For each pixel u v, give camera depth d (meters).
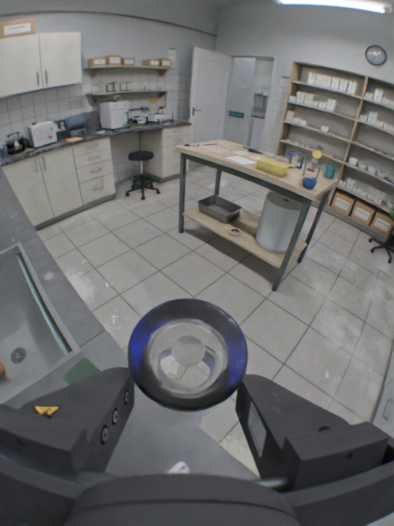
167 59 2.458
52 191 2.148
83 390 0.091
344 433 0.055
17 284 0.777
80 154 2.165
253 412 0.092
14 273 0.747
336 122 2.503
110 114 2.321
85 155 2.215
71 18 1.465
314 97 2.511
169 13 2.121
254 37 2.499
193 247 2.203
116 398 0.090
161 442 0.337
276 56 2.494
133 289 1.761
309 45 2.112
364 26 1.487
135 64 2.391
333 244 2.446
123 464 0.299
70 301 0.554
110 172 2.569
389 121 1.999
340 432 0.056
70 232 2.285
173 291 1.776
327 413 0.079
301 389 1.228
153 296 1.724
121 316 1.565
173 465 0.308
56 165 2.030
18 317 0.737
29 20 1.075
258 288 1.855
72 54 1.598
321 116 2.600
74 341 0.469
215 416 1.109
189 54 2.799
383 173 2.241
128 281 1.820
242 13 2.325
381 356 1.376
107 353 0.460
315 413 0.081
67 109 2.176
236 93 4.581
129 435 0.340
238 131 5.119
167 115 3.266
